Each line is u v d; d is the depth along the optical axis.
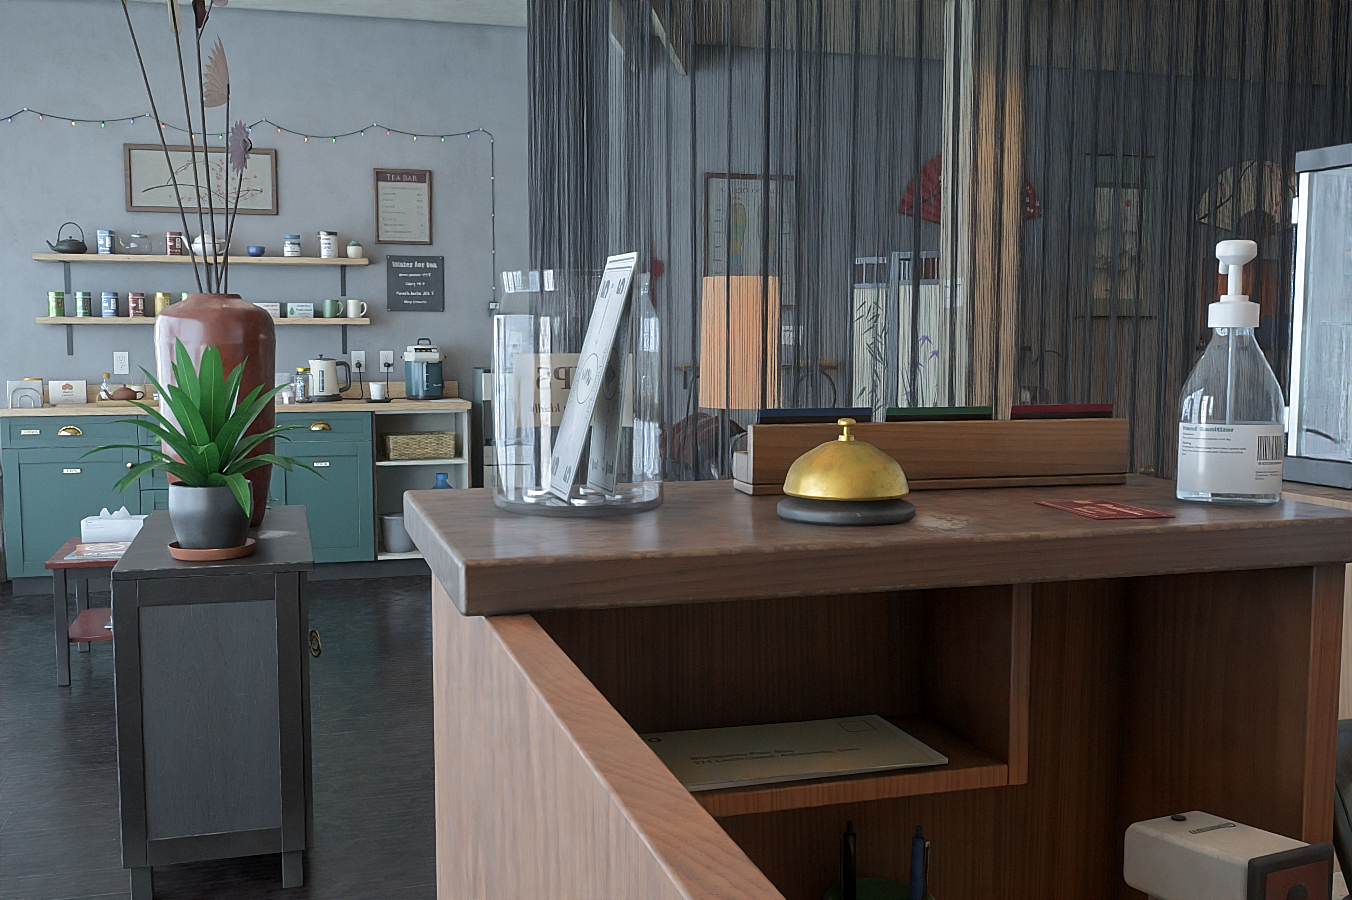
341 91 6.934
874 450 0.802
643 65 3.417
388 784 3.654
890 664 0.976
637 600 0.689
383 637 5.417
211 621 2.867
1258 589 0.886
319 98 6.906
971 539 0.743
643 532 0.753
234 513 2.923
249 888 2.970
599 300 0.876
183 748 2.874
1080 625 1.019
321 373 6.761
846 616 0.962
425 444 6.790
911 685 0.982
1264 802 0.886
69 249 6.463
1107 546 0.768
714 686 0.937
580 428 0.837
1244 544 0.795
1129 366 8.451
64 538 6.251
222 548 2.930
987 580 0.747
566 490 0.830
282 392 6.562
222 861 3.122
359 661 5.021
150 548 3.076
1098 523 0.789
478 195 7.184
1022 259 3.400
